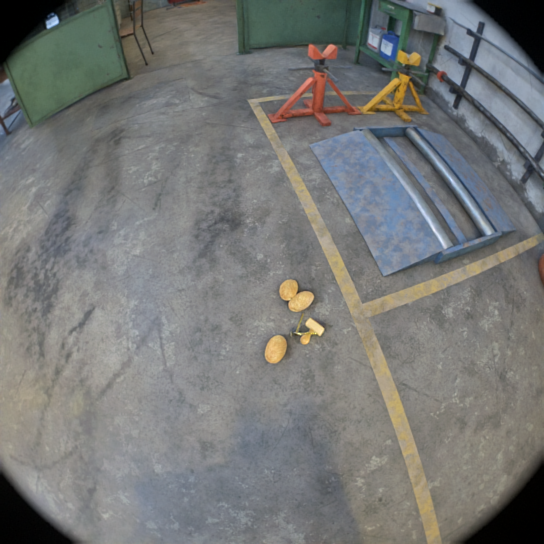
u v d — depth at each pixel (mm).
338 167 1518
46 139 1880
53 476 760
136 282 1216
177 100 1961
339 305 1166
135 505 759
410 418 934
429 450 861
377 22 2189
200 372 1039
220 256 1277
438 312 1141
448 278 1219
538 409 857
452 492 749
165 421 942
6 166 1769
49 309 1142
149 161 1599
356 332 1111
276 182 1488
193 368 1045
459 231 1344
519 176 1467
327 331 1115
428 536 656
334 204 1418
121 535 674
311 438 920
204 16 3668
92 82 2043
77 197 1485
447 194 1483
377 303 1167
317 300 1178
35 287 1197
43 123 2057
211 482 835
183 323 1131
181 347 1084
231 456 888
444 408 939
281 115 1752
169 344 1088
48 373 994
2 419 842
